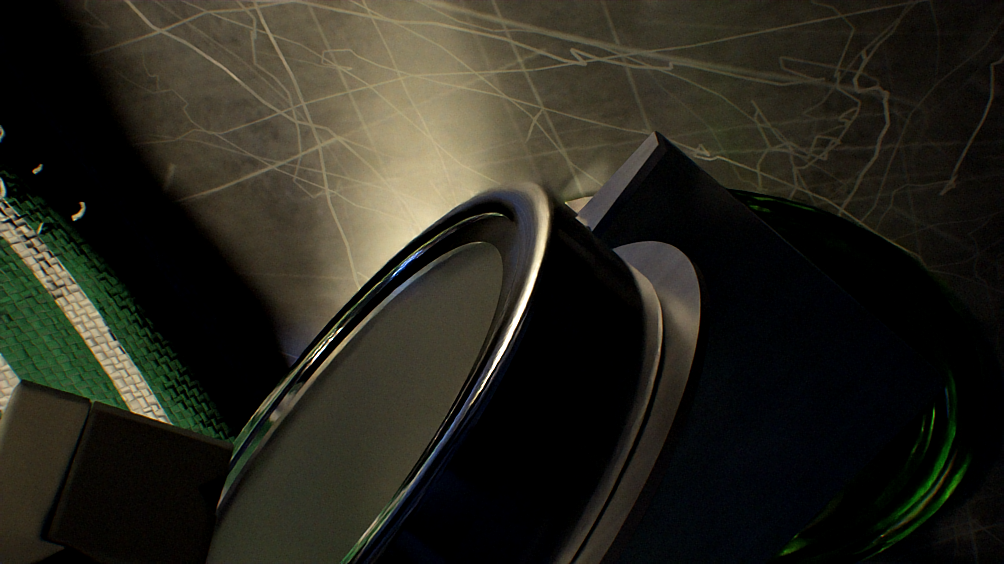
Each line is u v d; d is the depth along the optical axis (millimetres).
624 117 239
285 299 267
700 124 238
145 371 252
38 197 238
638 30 230
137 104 246
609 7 228
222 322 271
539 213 139
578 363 130
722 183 244
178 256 263
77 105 247
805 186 243
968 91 230
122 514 122
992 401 265
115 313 248
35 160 245
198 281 266
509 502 125
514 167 246
